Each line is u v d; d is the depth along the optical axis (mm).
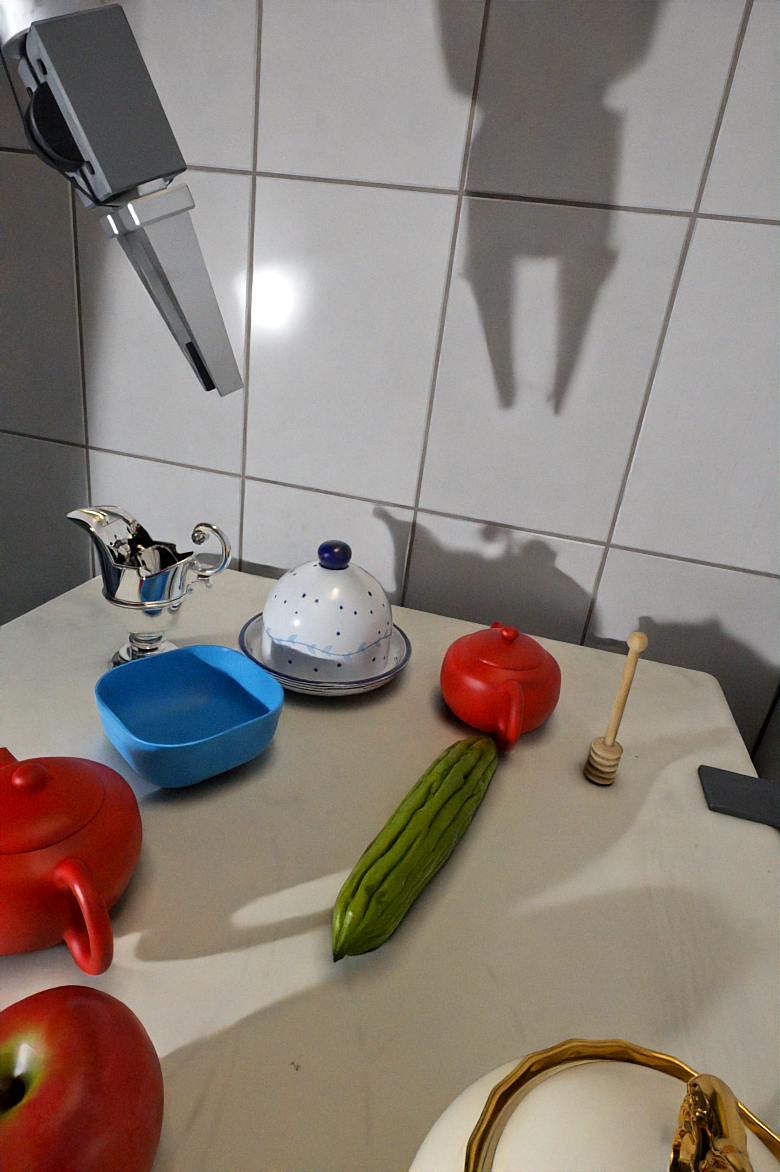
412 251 613
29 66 324
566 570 680
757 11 497
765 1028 292
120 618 469
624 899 350
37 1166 171
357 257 627
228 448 728
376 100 579
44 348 743
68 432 773
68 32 298
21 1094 191
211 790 390
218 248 657
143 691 435
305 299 652
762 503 612
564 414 629
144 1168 192
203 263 364
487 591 710
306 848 357
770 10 495
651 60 522
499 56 546
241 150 621
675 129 533
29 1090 186
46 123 319
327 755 432
